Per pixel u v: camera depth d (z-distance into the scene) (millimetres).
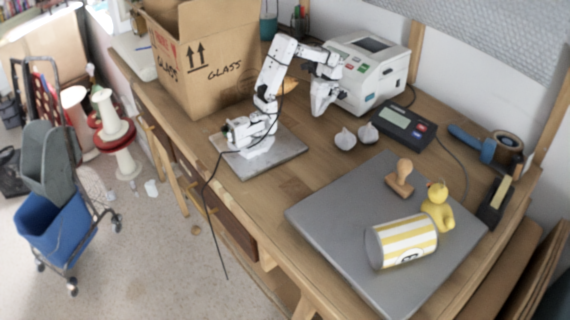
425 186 683
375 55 869
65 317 1312
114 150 1756
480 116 906
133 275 1519
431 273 537
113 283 1478
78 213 1393
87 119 1988
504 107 822
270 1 1461
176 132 882
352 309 534
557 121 668
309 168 774
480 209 626
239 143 779
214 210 818
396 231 518
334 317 534
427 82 1017
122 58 1258
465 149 819
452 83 940
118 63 1226
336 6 1169
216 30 788
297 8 1197
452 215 590
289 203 702
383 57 861
